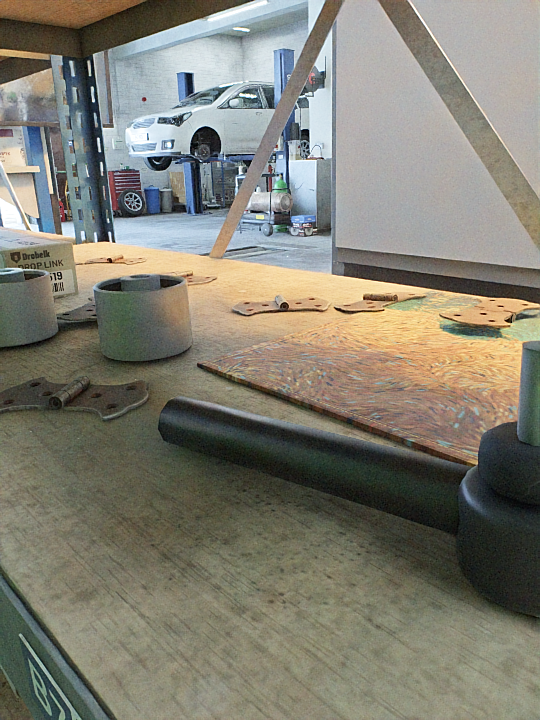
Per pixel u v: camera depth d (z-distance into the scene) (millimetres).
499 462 149
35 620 160
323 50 8268
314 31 579
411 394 292
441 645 145
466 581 167
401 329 405
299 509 204
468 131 487
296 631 151
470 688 133
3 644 193
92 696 136
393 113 1037
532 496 144
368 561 176
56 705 152
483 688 133
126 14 789
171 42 10717
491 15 870
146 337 350
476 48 899
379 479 180
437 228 1024
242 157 10258
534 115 858
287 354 360
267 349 371
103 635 151
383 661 141
